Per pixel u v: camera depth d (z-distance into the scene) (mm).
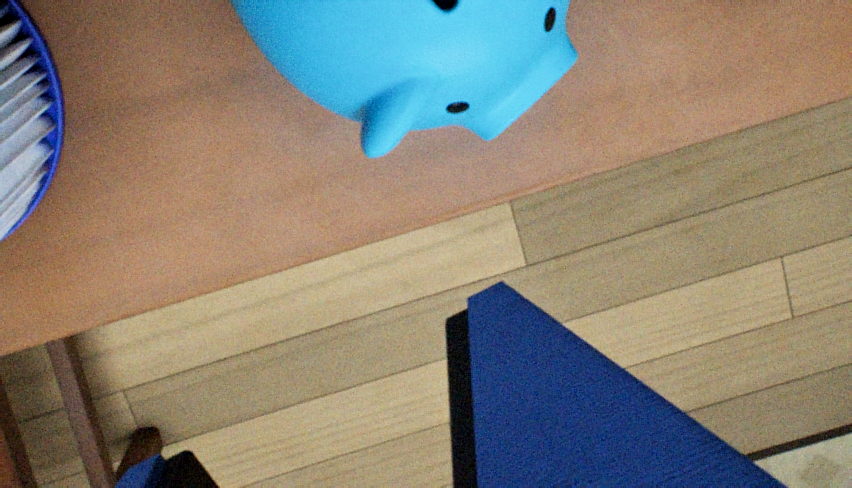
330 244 353
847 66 353
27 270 344
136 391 1111
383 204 350
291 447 1151
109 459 951
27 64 302
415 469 1176
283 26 256
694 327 1159
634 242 1120
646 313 1148
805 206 1129
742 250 1137
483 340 59
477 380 55
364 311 1111
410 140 344
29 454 1119
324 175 345
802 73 352
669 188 1106
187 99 333
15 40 316
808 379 1195
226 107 335
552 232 1107
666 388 1179
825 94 355
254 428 1139
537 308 59
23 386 1095
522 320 58
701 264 1137
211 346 1104
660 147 355
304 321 1107
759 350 1177
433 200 352
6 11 310
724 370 1180
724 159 1102
